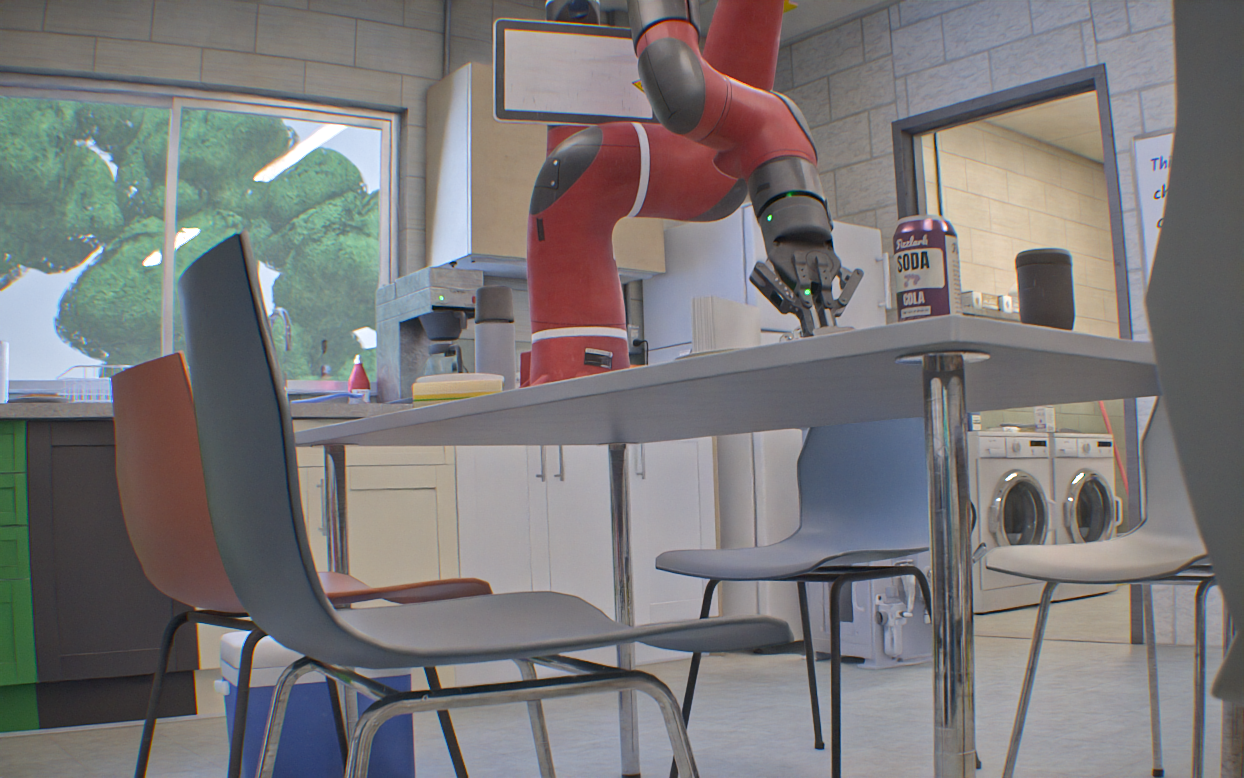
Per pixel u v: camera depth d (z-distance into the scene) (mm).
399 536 3766
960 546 1111
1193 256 475
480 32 4639
